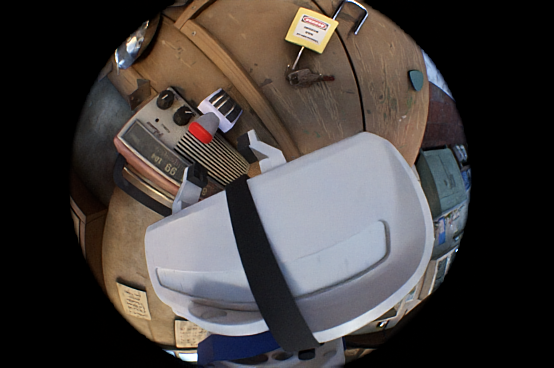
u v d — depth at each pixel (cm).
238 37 7.4
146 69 8.0
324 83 11.3
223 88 14.3
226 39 7.5
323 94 12.6
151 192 23.8
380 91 8.7
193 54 8.8
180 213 6.2
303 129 18.4
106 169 11.3
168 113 13.1
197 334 13.4
